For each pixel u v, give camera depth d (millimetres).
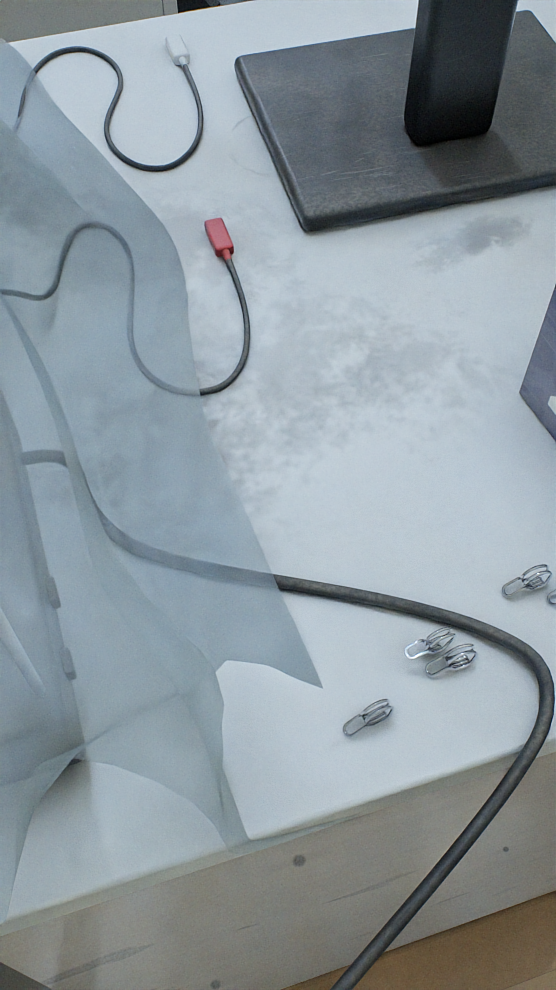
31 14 979
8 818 389
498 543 462
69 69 674
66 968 1033
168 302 550
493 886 1081
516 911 584
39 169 614
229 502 474
